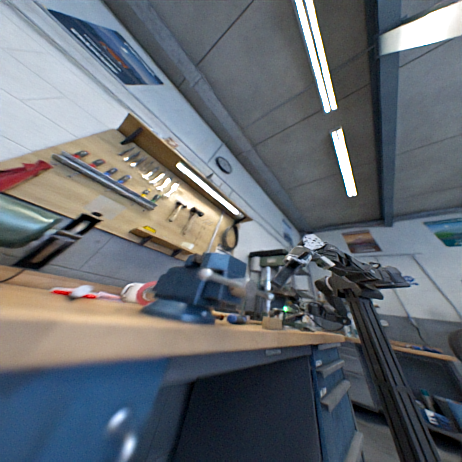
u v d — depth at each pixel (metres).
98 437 0.155
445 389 1.676
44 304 0.201
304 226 3.753
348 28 1.273
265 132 2.083
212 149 1.956
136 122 0.940
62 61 0.888
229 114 1.881
